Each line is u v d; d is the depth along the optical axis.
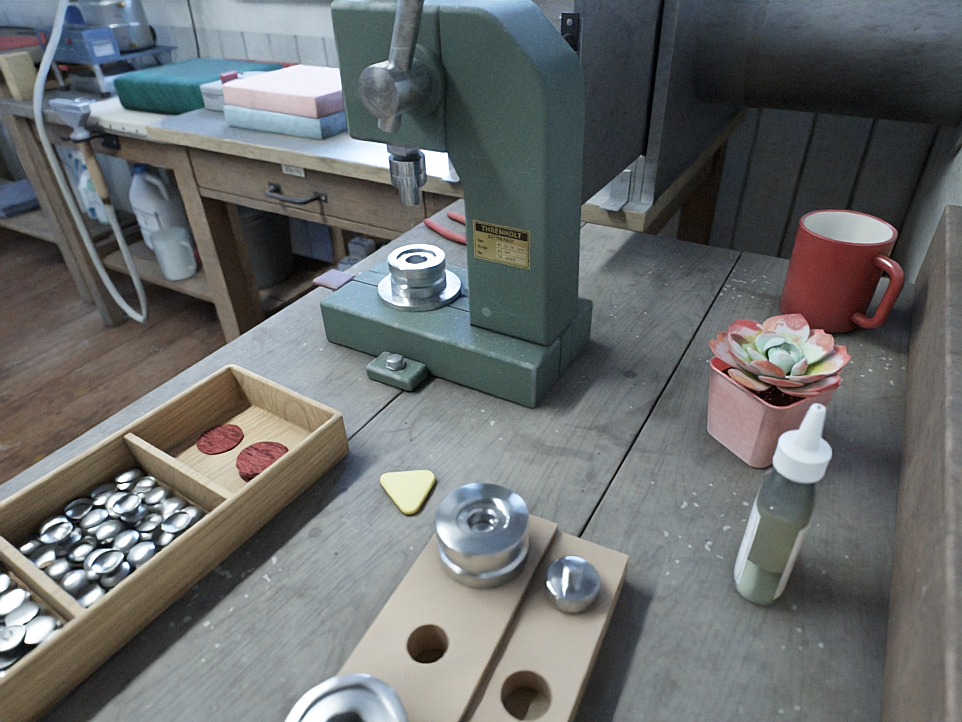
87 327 2.344
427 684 0.318
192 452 0.497
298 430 0.515
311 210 1.277
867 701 0.335
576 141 0.477
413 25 0.407
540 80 0.418
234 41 2.007
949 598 0.283
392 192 1.147
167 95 1.607
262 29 1.927
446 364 0.561
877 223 0.604
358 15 0.459
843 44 0.852
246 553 0.424
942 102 0.854
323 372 0.590
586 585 0.355
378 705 0.283
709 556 0.412
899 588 0.366
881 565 0.403
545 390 0.546
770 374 0.443
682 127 1.003
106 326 2.346
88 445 0.516
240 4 1.920
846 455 0.484
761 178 1.436
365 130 0.509
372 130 0.505
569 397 0.550
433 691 0.315
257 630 0.378
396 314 0.583
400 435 0.516
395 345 0.583
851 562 0.406
